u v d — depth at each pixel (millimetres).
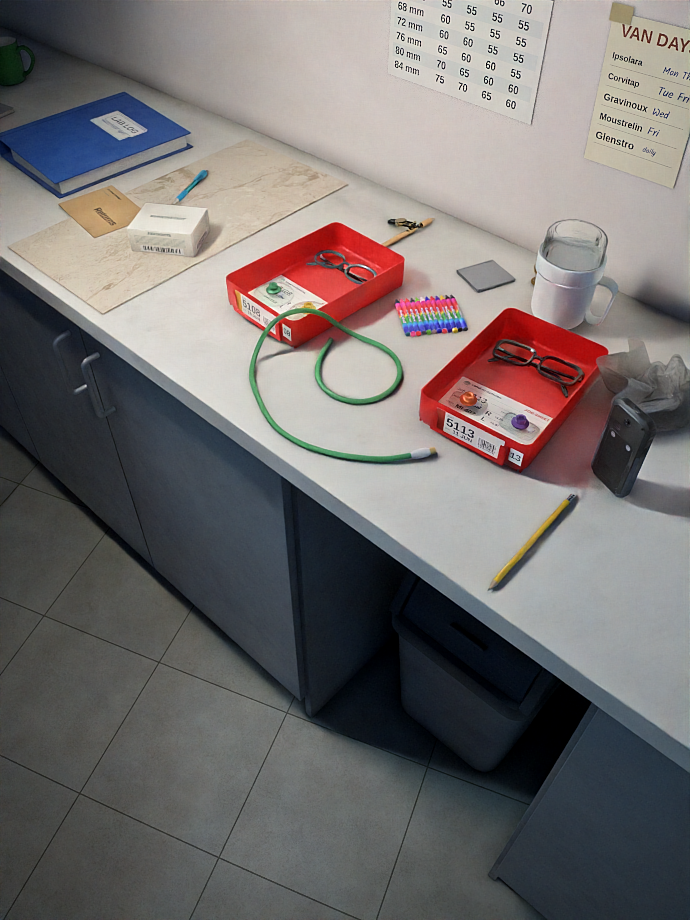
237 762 1597
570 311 1116
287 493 1090
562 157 1167
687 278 1134
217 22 1523
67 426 1659
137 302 1202
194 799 1543
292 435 1002
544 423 1009
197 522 1404
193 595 1703
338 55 1358
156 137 1536
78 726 1646
